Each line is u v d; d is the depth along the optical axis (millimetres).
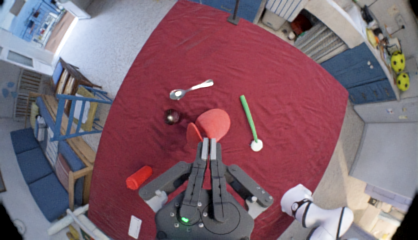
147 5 1485
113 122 599
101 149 588
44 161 835
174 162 572
